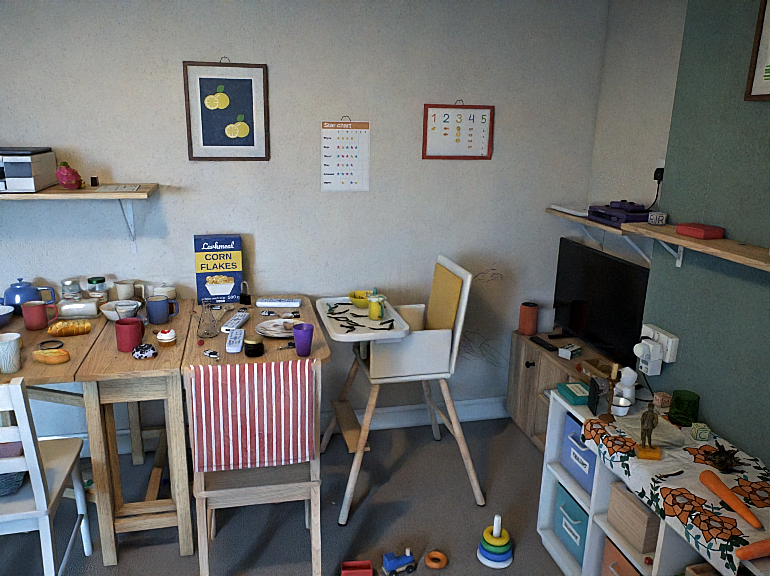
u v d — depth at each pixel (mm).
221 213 2651
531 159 2904
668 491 1549
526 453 2899
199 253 2539
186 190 2593
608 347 2614
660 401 1999
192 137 2536
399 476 2692
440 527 2360
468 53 2705
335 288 2857
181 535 2156
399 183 2792
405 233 2862
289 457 1752
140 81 2444
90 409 1964
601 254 2637
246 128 2574
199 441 1684
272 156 2635
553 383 2889
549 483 2210
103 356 2026
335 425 3031
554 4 2732
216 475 1879
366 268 2865
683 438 1802
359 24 2571
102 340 2169
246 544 2245
